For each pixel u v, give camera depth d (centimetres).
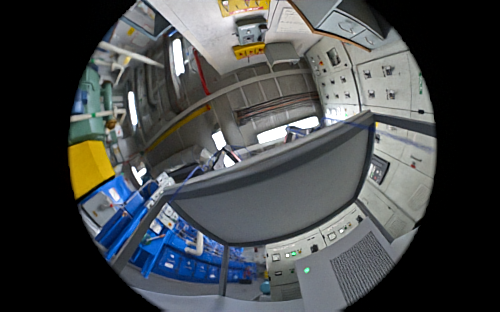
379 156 40.5
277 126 175.4
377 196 33.9
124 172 171.3
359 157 33.7
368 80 29.9
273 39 64.3
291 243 56.3
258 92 155.1
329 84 91.8
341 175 36.6
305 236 55.9
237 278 101.8
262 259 291.7
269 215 43.1
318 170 34.4
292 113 167.2
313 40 57.7
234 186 30.3
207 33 35.1
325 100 118.9
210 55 68.8
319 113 165.3
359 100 50.6
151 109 147.3
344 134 24.8
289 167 28.2
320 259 11.7
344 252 8.5
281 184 35.8
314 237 50.2
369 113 23.4
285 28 43.0
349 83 56.6
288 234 55.4
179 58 100.9
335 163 33.7
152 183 108.2
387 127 26.0
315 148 26.4
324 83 100.5
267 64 135.8
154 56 91.1
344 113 87.7
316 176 35.4
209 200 39.0
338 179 37.4
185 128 172.3
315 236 50.6
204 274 59.1
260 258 290.5
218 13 18.8
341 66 53.1
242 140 183.3
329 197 42.0
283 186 36.2
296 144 31.1
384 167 32.1
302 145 30.7
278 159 29.6
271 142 174.2
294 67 135.4
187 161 154.3
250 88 152.5
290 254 44.7
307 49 84.5
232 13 21.4
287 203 40.1
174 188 37.7
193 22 18.6
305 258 14.9
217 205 40.1
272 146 187.8
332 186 38.7
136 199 51.8
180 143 182.7
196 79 140.2
